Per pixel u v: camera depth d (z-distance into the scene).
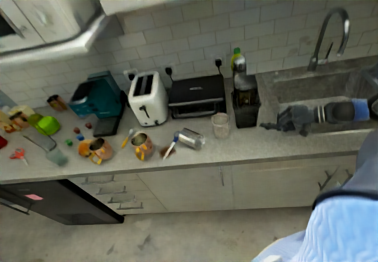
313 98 1.211
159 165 0.926
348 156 0.892
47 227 1.826
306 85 1.148
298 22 0.996
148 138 0.925
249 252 1.392
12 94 1.399
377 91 0.941
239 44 1.089
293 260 0.179
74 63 1.201
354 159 0.909
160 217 1.676
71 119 1.301
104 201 1.392
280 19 0.987
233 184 1.136
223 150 0.909
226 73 1.231
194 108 1.026
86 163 1.026
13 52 0.764
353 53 1.114
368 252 0.107
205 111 1.032
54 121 1.219
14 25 0.624
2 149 1.243
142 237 1.601
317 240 0.147
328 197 0.176
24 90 1.369
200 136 0.949
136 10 0.970
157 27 1.029
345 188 0.148
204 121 1.049
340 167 0.966
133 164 0.961
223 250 1.431
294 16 0.975
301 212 1.488
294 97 1.211
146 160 0.960
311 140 0.852
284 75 1.154
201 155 0.915
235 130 0.969
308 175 1.035
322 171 1.000
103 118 1.184
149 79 1.117
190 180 1.109
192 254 1.454
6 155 1.198
